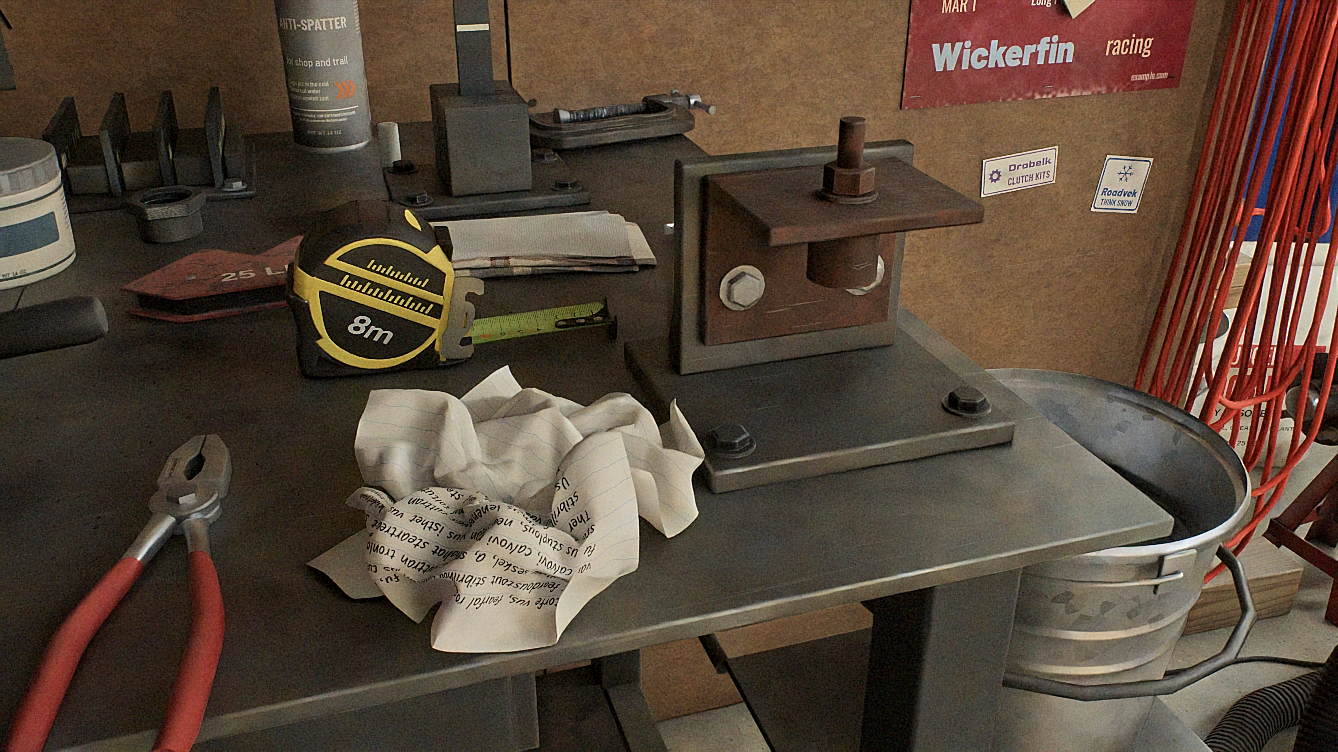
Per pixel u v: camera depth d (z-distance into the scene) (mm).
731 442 498
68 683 380
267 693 382
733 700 1573
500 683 499
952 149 1302
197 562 429
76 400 567
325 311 567
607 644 411
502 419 491
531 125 987
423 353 591
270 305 668
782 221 464
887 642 567
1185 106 1379
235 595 429
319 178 899
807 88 1212
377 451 465
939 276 1373
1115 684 745
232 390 577
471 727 505
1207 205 1396
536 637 407
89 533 465
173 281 663
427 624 415
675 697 1536
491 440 488
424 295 577
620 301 682
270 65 1036
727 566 447
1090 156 1367
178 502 464
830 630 1573
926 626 527
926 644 531
